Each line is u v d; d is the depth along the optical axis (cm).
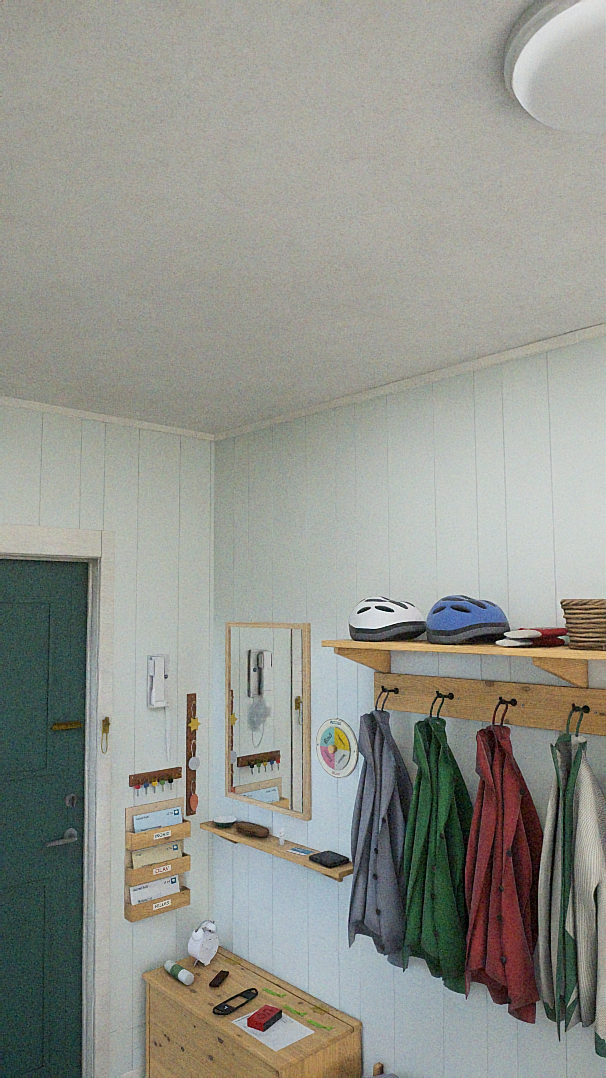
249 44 101.1
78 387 261.6
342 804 265.7
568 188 136.9
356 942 256.8
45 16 95.5
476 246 159.7
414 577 248.3
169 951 301.9
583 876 182.9
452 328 207.5
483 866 202.4
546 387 216.7
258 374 248.4
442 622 210.2
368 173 132.4
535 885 206.0
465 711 227.9
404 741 247.1
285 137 122.0
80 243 157.5
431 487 245.3
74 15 95.5
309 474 288.8
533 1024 206.8
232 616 318.8
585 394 207.7
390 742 236.7
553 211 145.2
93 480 294.9
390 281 177.3
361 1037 252.4
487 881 203.6
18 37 99.1
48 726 281.5
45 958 273.7
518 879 202.7
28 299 186.1
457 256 164.4
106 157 127.0
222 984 277.5
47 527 279.5
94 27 97.6
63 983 277.9
